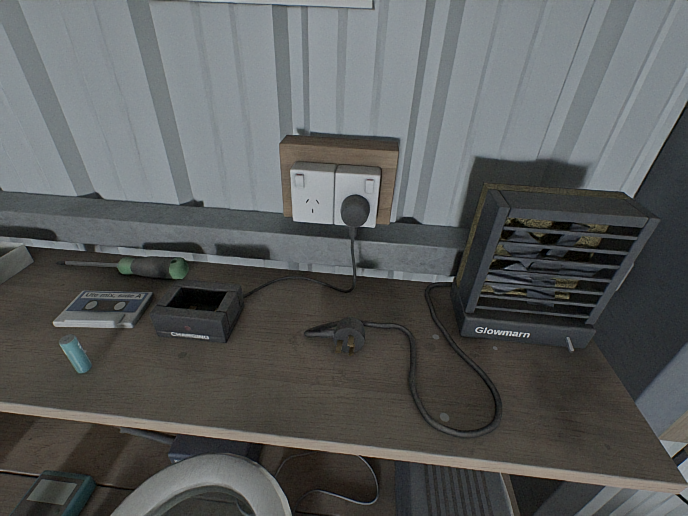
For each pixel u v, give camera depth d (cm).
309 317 47.0
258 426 34.2
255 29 44.4
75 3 44.7
